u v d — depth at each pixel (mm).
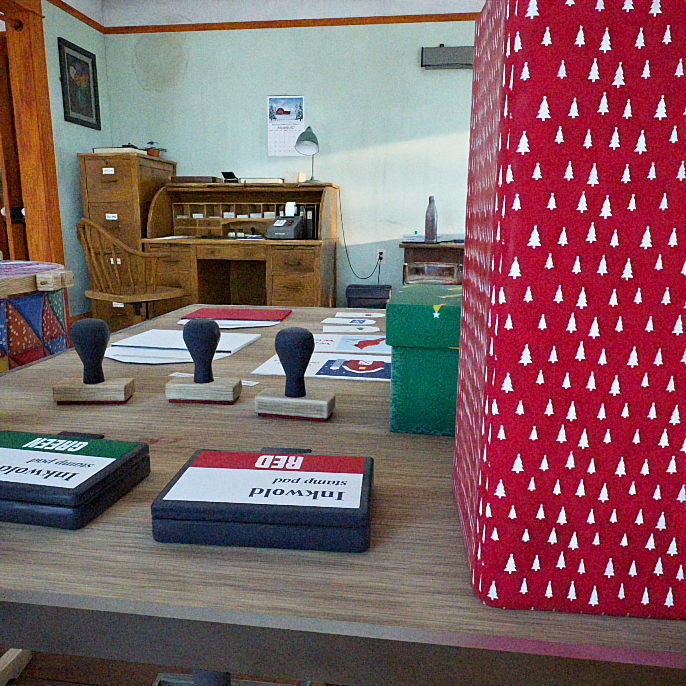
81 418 418
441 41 4058
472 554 221
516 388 196
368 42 4122
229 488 268
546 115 178
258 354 622
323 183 3987
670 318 188
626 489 201
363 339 698
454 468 298
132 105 4437
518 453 201
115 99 4445
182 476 281
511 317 192
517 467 202
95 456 304
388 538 262
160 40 4311
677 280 185
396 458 351
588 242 186
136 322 3559
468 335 265
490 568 212
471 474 242
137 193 3871
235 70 4283
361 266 4452
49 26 3725
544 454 201
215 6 4211
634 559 206
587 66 175
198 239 3752
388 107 4193
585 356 193
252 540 252
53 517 267
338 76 4195
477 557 216
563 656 191
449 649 196
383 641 198
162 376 532
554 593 210
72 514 265
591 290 189
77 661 1172
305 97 4255
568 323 191
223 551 251
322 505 253
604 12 172
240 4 4185
